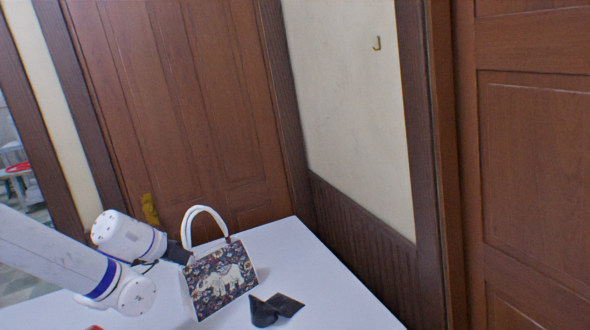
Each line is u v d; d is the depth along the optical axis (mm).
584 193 780
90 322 1510
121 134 1801
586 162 760
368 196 1527
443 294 1195
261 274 1613
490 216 1041
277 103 1984
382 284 1587
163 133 1860
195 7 1781
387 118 1253
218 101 1905
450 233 1126
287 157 2066
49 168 1725
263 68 1934
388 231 1403
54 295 1732
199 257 1441
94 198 1826
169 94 1830
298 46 1812
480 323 1186
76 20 1651
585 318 849
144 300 1051
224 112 1926
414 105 1072
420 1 956
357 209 1609
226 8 1826
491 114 944
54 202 1761
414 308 1386
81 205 1815
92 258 970
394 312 1549
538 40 784
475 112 986
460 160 1082
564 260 862
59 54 1642
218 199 2012
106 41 1701
